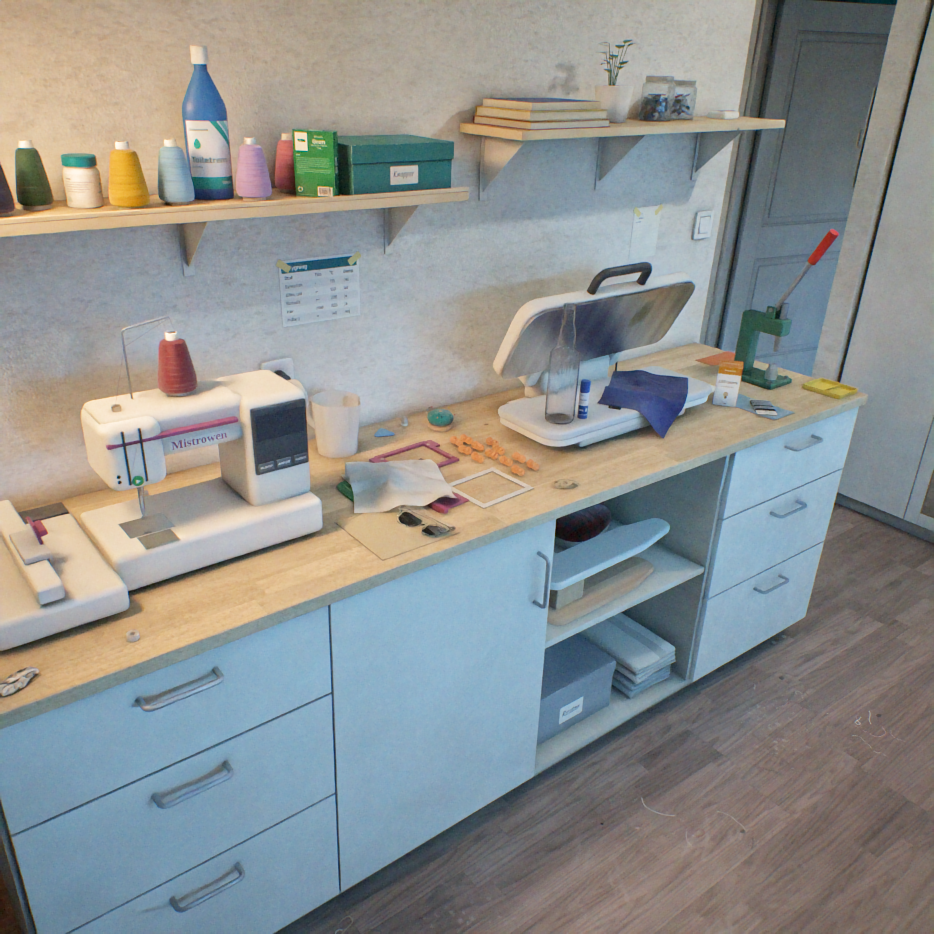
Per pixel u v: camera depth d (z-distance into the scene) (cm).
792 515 257.5
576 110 200.9
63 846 140.9
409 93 197.3
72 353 173.0
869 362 357.3
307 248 195.7
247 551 162.4
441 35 196.9
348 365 214.1
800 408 243.7
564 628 213.4
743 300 485.4
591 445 216.5
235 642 146.8
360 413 221.8
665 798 230.7
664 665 254.0
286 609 149.4
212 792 156.4
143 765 144.7
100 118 160.7
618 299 215.4
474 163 215.2
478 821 221.7
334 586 155.4
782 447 238.5
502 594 187.0
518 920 197.1
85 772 138.2
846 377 366.8
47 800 135.8
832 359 367.4
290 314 198.9
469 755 201.6
